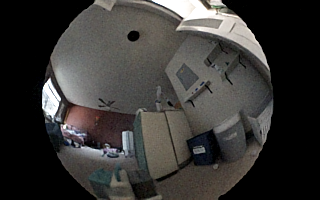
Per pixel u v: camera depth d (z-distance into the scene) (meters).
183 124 0.968
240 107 0.336
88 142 1.473
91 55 0.957
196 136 0.779
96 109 2.995
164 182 0.262
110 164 0.578
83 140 1.146
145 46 1.355
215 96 0.688
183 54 1.332
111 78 1.864
